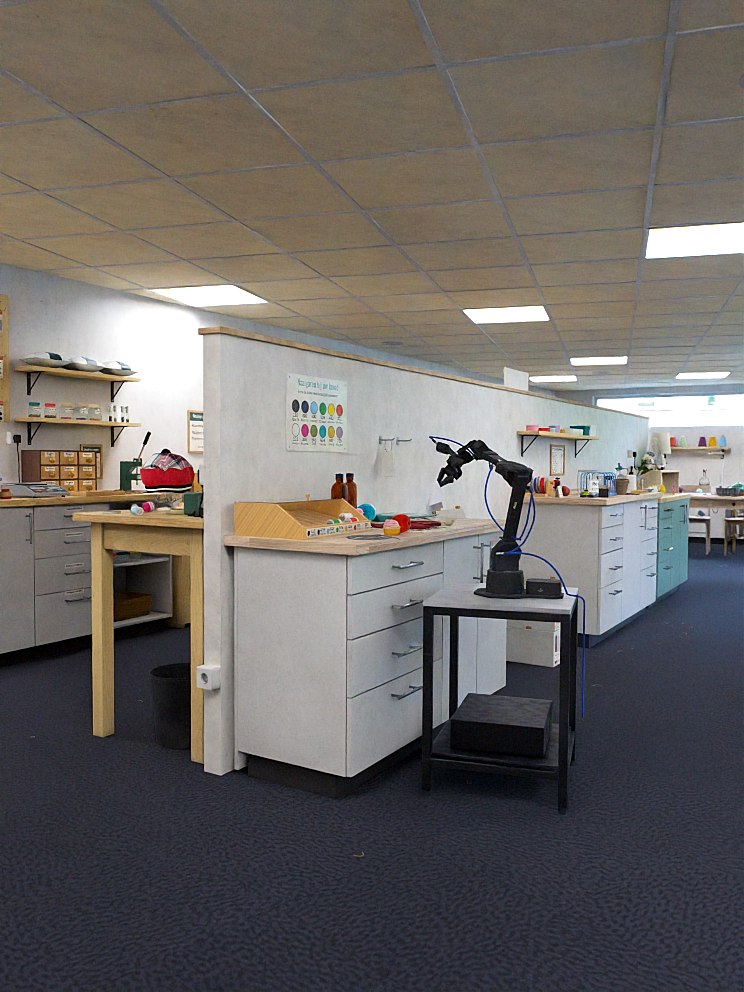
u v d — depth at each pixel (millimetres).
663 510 6360
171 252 4548
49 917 2003
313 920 1997
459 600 2726
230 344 2891
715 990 1740
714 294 5587
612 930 1962
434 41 2243
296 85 2508
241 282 5287
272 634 2807
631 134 2880
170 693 3156
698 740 3314
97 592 3292
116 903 2068
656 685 4133
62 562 4648
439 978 1775
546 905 2071
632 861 2302
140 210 3788
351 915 2020
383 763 2977
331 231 4114
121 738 3297
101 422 5254
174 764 3018
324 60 2362
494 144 2964
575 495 5365
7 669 4372
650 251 4430
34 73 2452
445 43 2262
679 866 2275
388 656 2846
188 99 2610
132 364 5680
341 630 2658
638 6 2074
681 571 7024
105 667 3306
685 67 2391
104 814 2588
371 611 2741
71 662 4532
